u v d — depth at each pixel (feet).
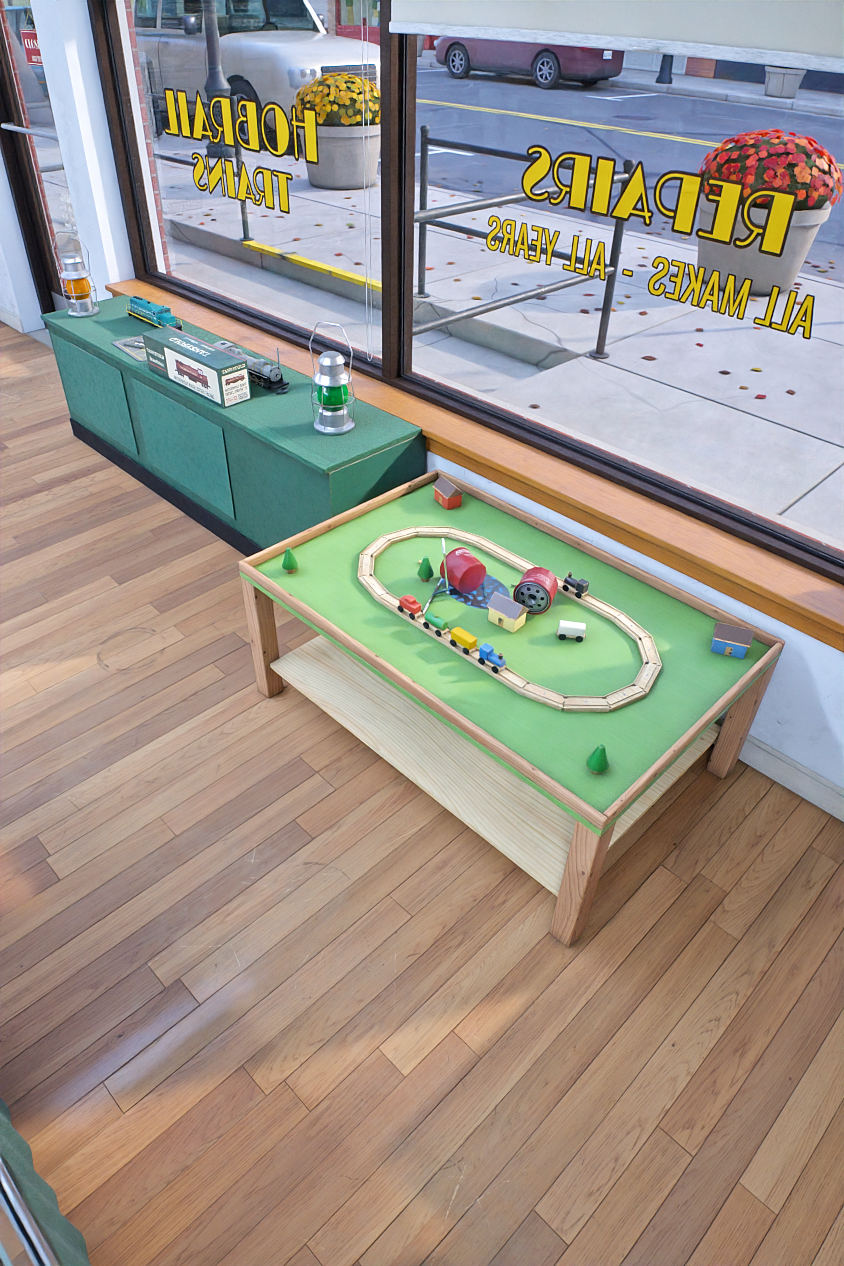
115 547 10.039
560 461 8.027
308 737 7.635
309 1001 5.668
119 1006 5.595
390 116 7.648
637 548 7.289
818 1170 4.862
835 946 6.057
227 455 9.182
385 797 7.103
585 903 5.694
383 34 7.262
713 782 7.307
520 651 6.403
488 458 8.046
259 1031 5.493
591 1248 4.542
